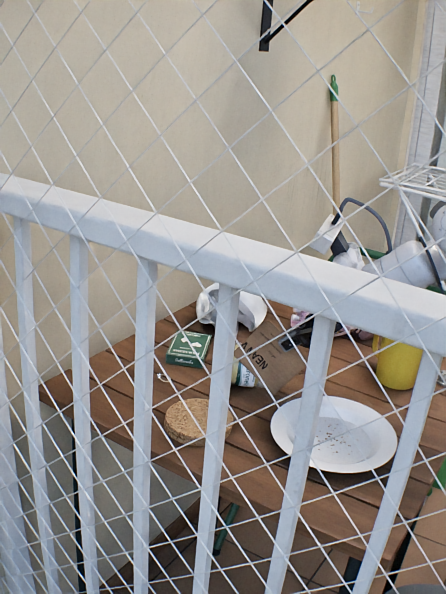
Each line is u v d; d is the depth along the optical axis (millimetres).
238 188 1403
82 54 887
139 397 690
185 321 1224
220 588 1467
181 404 923
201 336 1129
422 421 505
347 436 895
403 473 529
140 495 693
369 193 2237
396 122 2310
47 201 659
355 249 884
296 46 1452
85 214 609
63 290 1003
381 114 2130
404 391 1035
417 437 511
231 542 1629
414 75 2312
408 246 817
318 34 1537
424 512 1770
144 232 589
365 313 483
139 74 1010
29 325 780
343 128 1851
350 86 1814
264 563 1560
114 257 1094
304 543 1638
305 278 509
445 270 817
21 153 846
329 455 852
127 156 1047
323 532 716
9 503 958
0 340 858
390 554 680
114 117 990
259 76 1344
